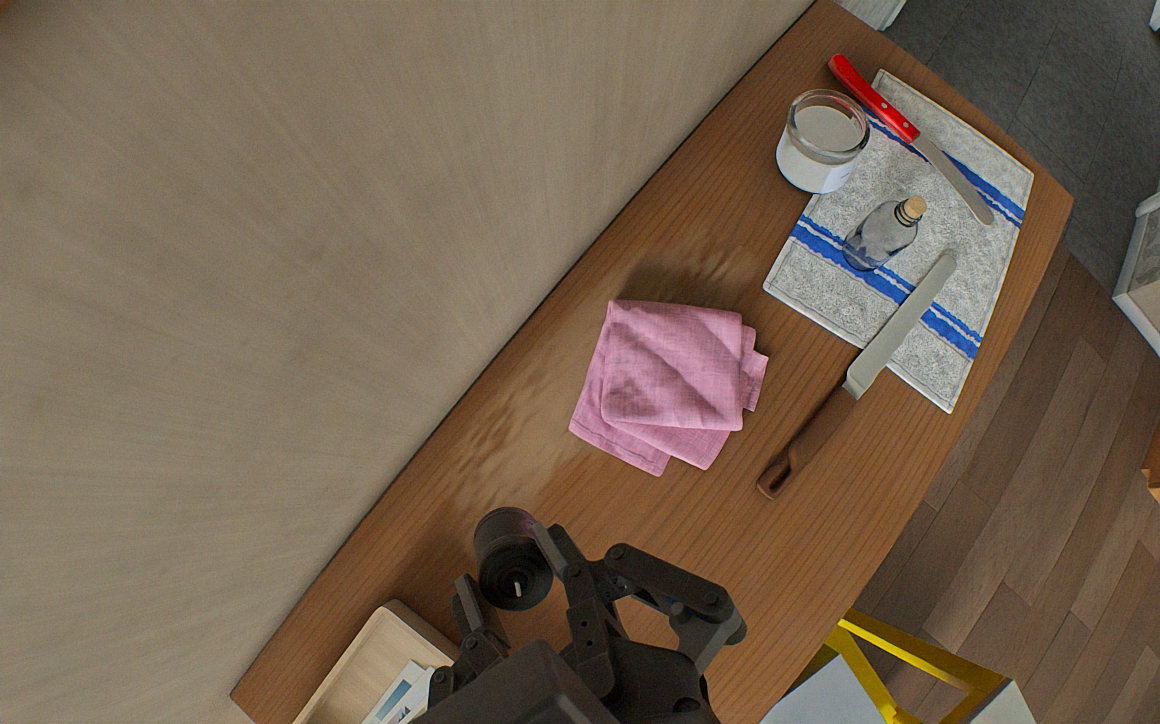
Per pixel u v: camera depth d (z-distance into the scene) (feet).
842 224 1.620
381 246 0.725
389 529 1.490
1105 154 4.651
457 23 0.538
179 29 0.295
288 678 1.420
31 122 0.239
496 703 0.340
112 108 0.290
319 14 0.390
